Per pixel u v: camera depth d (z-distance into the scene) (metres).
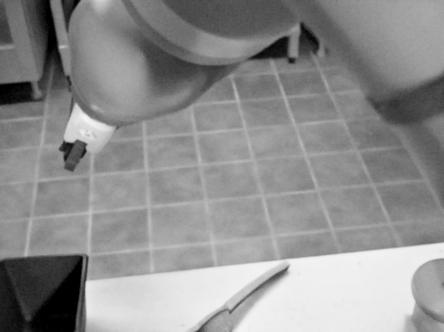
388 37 0.212
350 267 0.899
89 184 2.377
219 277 0.889
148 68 0.532
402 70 0.218
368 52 0.223
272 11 0.386
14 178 2.409
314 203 2.282
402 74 0.219
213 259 2.089
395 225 2.194
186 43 0.424
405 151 2.497
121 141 2.571
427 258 0.910
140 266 2.071
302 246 2.127
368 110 2.708
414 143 0.246
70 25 0.570
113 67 0.533
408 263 0.903
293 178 2.386
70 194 2.337
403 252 0.919
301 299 0.858
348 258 0.912
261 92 2.823
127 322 0.834
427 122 0.227
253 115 2.693
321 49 3.035
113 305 0.855
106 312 0.847
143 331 0.823
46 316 0.840
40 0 2.854
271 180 2.379
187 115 2.700
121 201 2.305
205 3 0.380
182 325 0.827
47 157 2.501
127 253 2.114
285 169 2.426
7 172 2.436
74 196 2.329
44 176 2.415
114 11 0.526
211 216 2.240
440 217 2.220
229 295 0.865
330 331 0.819
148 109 0.577
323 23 0.230
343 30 0.224
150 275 0.893
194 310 0.847
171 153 2.509
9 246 2.146
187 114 2.705
